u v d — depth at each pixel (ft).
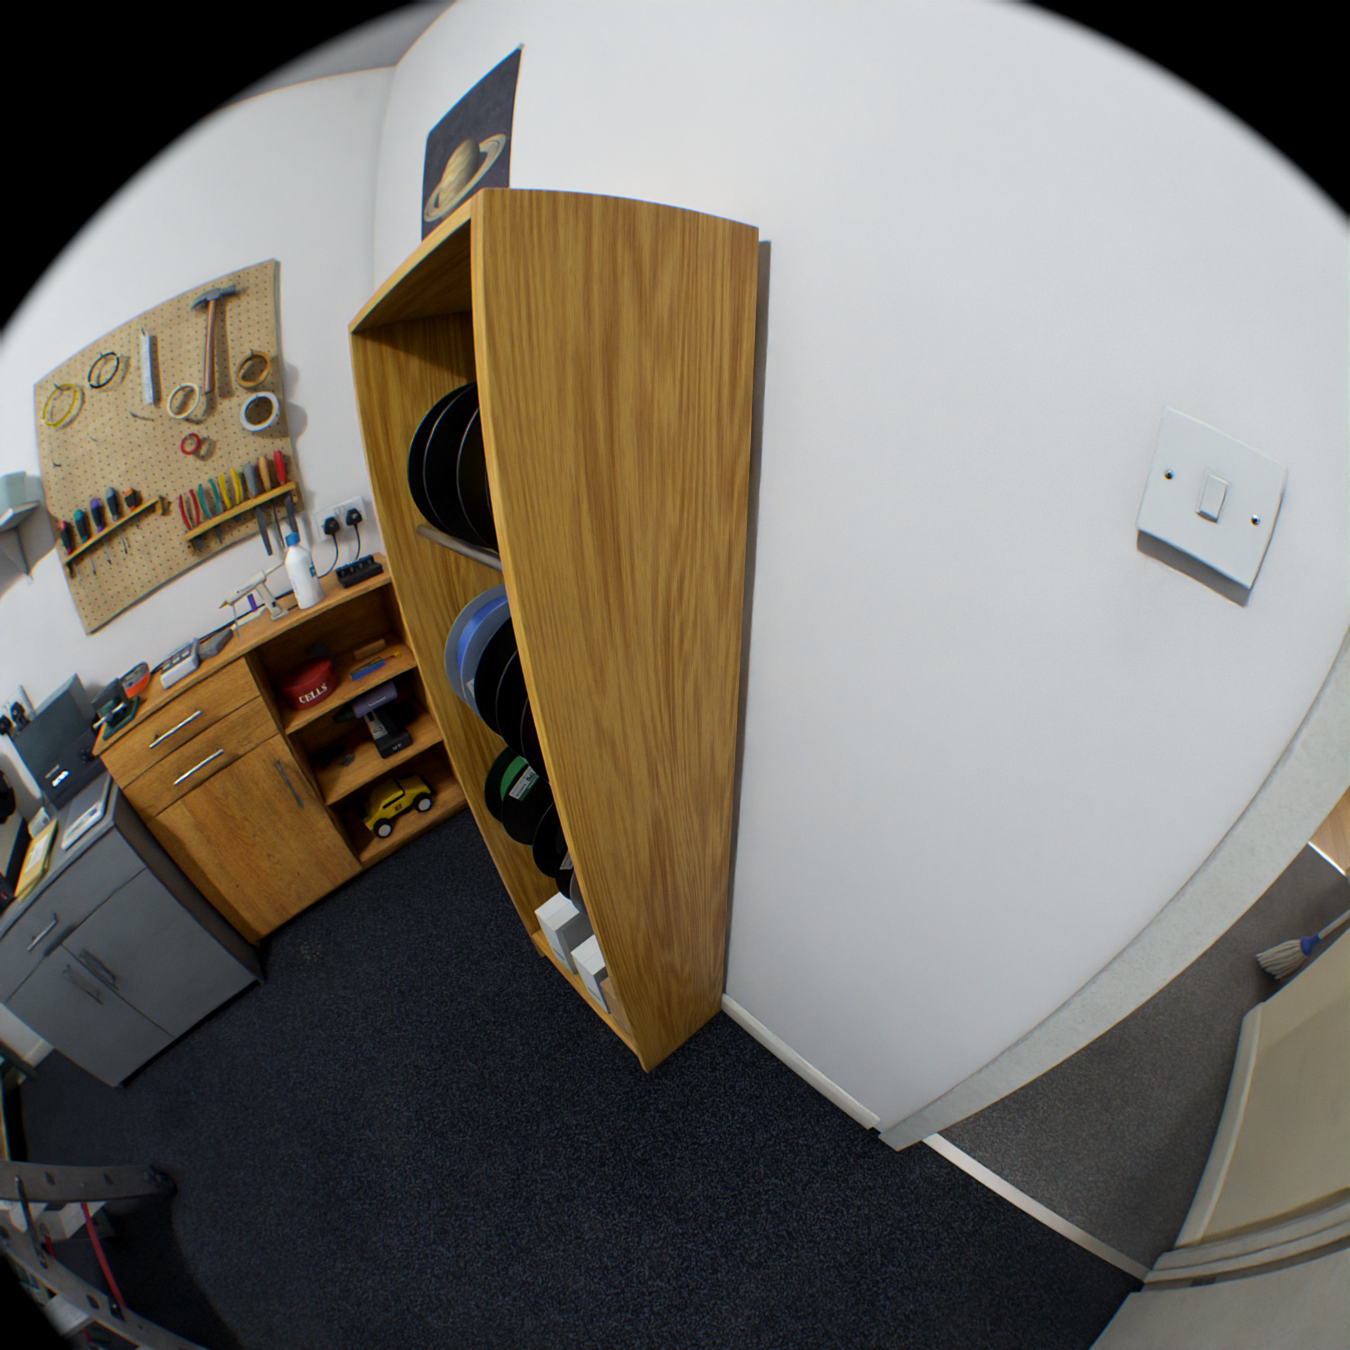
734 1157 3.205
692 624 1.603
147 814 2.591
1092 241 0.444
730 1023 3.983
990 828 1.516
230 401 2.154
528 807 2.828
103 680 2.380
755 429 1.355
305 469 3.137
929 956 2.017
